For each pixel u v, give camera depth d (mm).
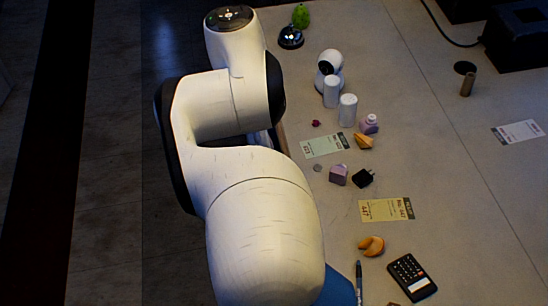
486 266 1050
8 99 2793
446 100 1373
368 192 1182
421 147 1267
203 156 524
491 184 1185
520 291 1013
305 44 1558
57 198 2339
